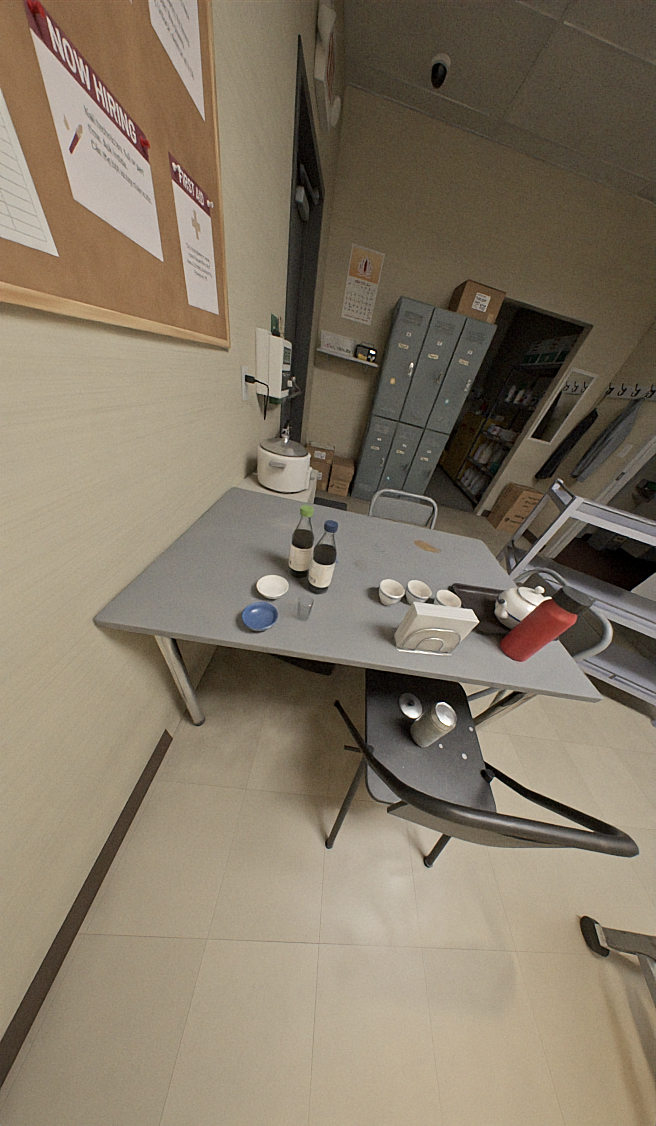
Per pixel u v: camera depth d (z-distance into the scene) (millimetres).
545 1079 606
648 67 1266
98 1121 484
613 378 2618
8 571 349
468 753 714
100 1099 498
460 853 878
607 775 1190
